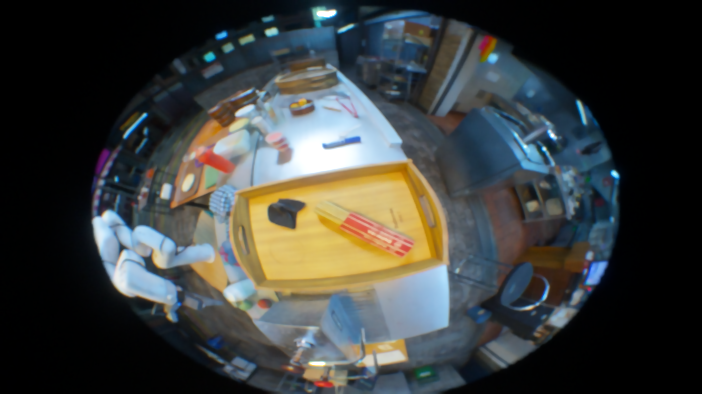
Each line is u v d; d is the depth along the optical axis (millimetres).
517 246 1104
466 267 1091
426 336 811
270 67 1257
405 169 330
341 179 339
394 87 1500
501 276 1007
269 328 147
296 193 337
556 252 520
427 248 298
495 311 604
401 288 341
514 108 754
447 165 1174
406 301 326
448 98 1199
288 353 112
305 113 524
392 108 1683
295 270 286
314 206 327
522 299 492
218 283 400
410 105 1729
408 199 330
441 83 917
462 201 1279
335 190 337
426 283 343
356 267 289
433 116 1652
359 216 286
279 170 445
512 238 1140
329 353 124
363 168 313
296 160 454
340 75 670
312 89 605
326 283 254
